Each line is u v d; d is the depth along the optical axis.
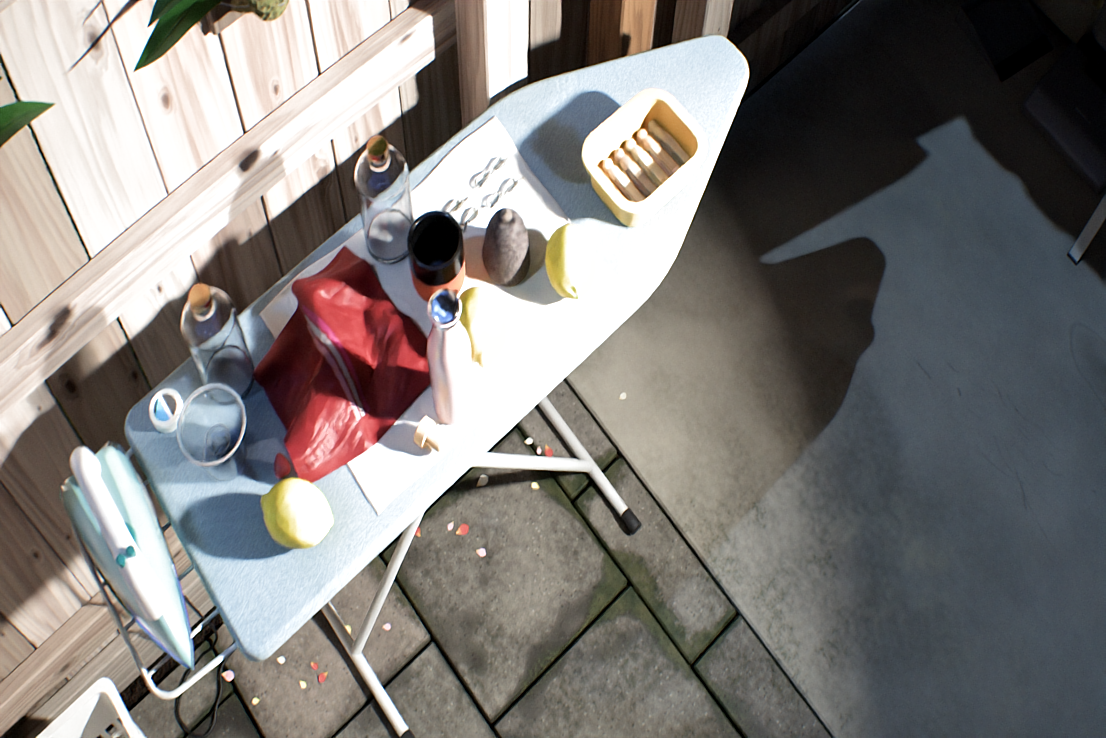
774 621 2.369
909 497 2.488
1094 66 2.880
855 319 2.675
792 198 2.812
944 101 2.962
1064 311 2.701
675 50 1.841
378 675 2.305
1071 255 2.757
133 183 1.516
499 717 2.293
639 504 2.473
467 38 1.764
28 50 1.250
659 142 1.756
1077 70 2.924
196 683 2.282
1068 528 2.463
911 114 2.937
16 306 1.474
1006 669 2.328
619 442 2.531
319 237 1.921
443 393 1.492
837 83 2.972
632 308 1.649
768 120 2.911
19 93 1.276
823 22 2.973
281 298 1.633
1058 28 3.094
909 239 2.772
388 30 1.710
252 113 1.616
